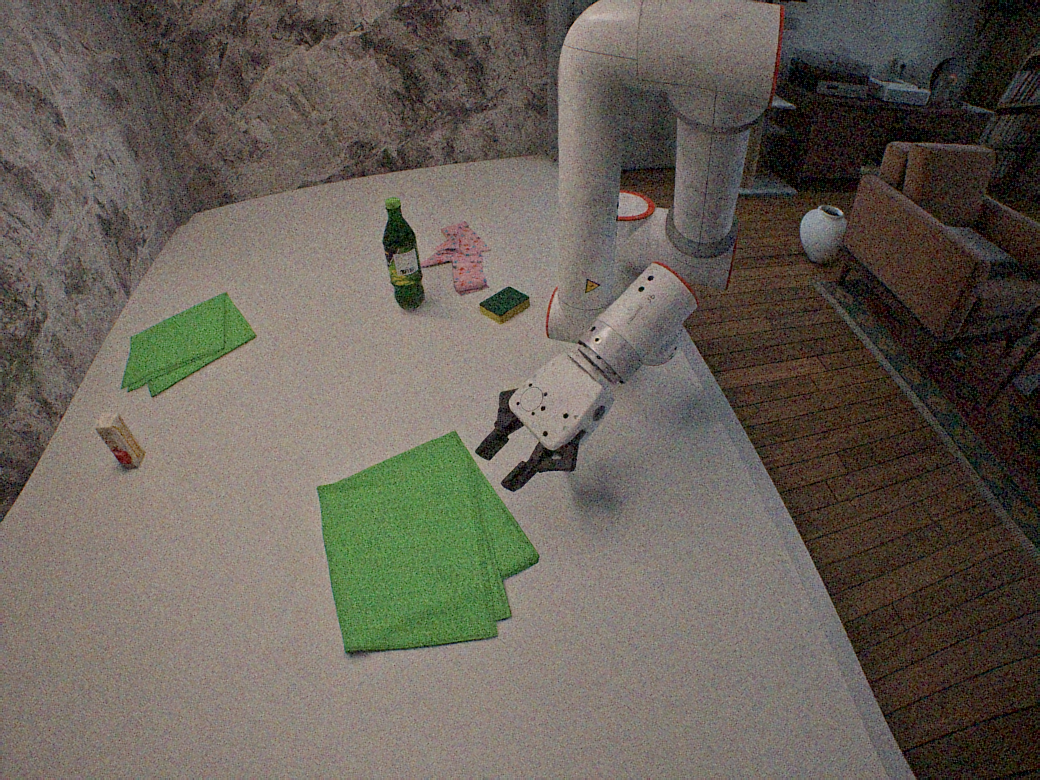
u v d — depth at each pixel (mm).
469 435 828
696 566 658
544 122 1573
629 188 3332
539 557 678
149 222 1295
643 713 529
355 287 1134
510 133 1581
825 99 2812
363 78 1376
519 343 979
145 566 655
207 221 1470
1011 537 1452
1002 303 1751
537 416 658
